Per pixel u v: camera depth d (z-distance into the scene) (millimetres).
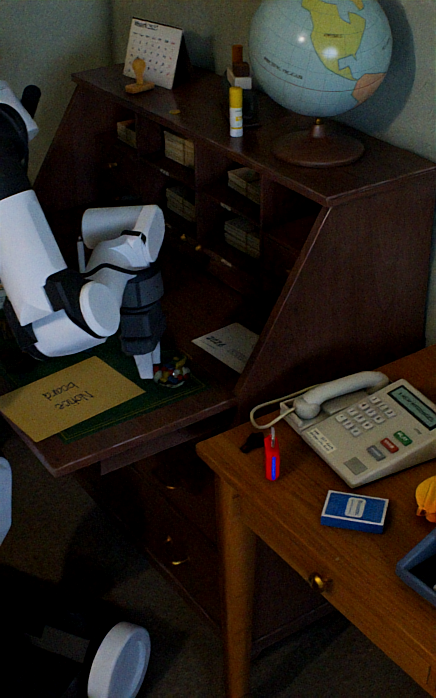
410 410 1651
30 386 1812
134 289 1588
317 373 1862
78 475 2641
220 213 2182
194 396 1774
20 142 1348
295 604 2157
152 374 1675
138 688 2107
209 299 2074
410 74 1806
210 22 2303
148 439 1693
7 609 2082
